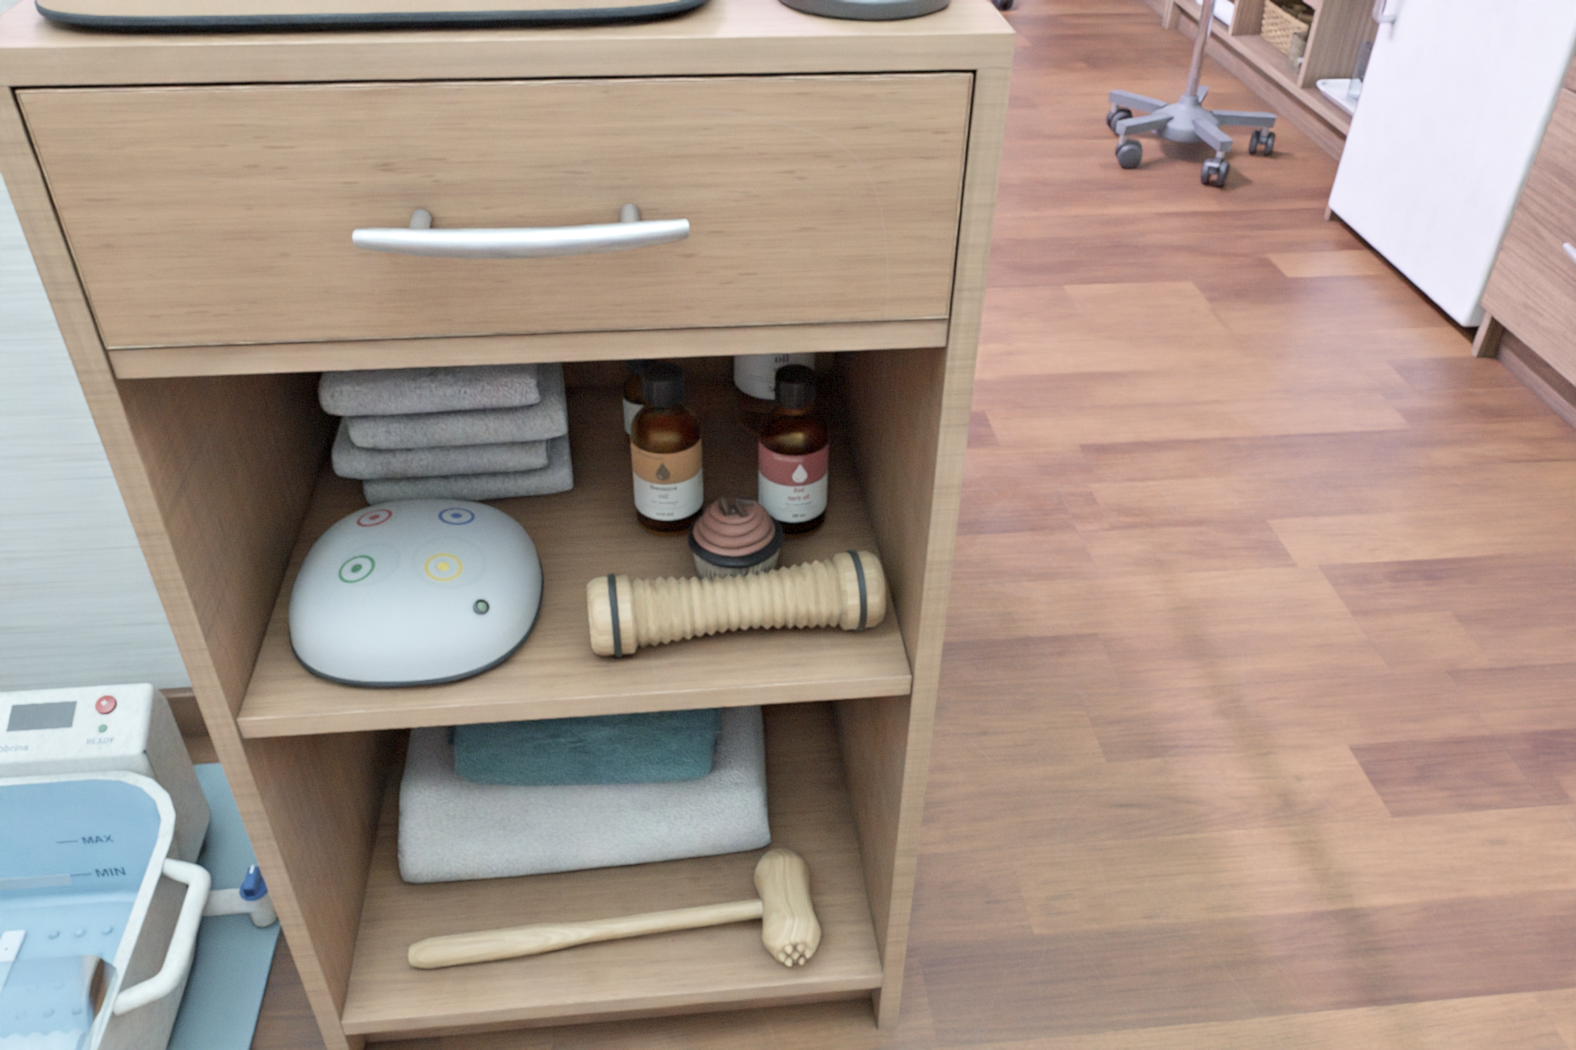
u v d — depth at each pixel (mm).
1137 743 1307
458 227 591
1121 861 1187
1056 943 1114
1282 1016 1061
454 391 888
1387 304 2116
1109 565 1543
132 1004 880
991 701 1353
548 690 792
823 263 623
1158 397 1862
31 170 554
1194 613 1474
